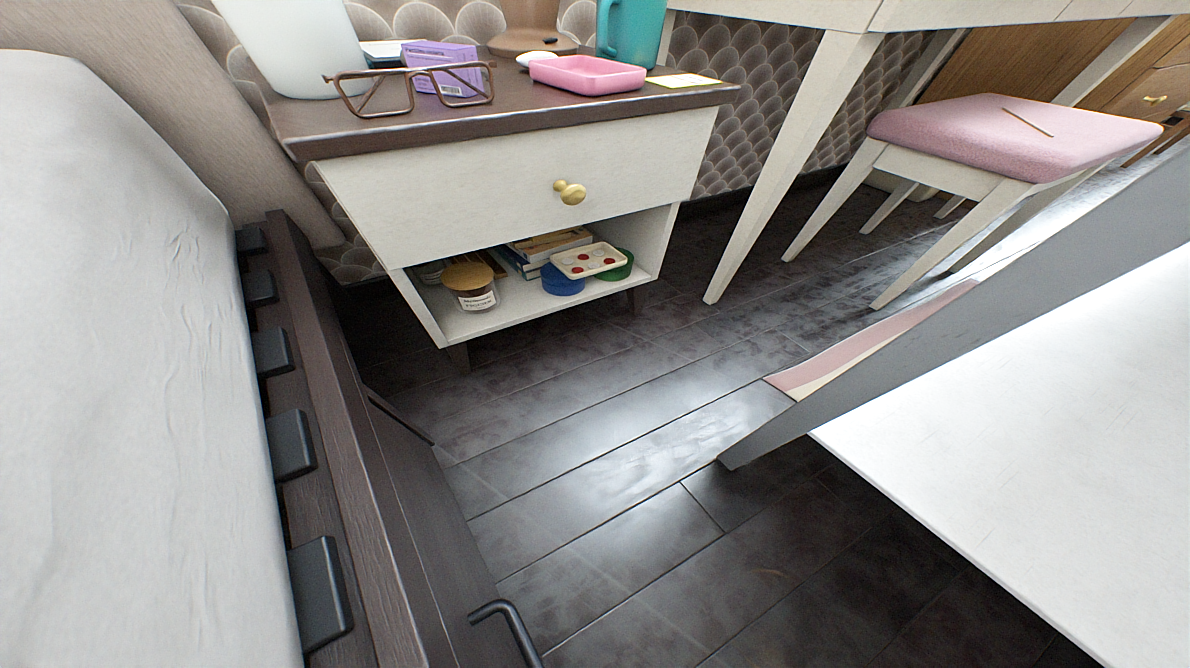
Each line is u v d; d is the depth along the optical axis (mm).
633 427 669
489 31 584
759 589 500
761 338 835
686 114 437
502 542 533
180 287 281
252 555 200
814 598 494
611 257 703
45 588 118
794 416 402
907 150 713
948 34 1023
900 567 522
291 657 189
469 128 326
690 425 674
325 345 390
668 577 507
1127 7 614
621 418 681
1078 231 173
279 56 312
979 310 219
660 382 741
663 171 495
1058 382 505
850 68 456
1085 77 883
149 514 161
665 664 444
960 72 1170
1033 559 351
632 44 431
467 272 605
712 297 883
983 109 716
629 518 560
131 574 142
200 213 402
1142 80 931
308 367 369
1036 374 514
